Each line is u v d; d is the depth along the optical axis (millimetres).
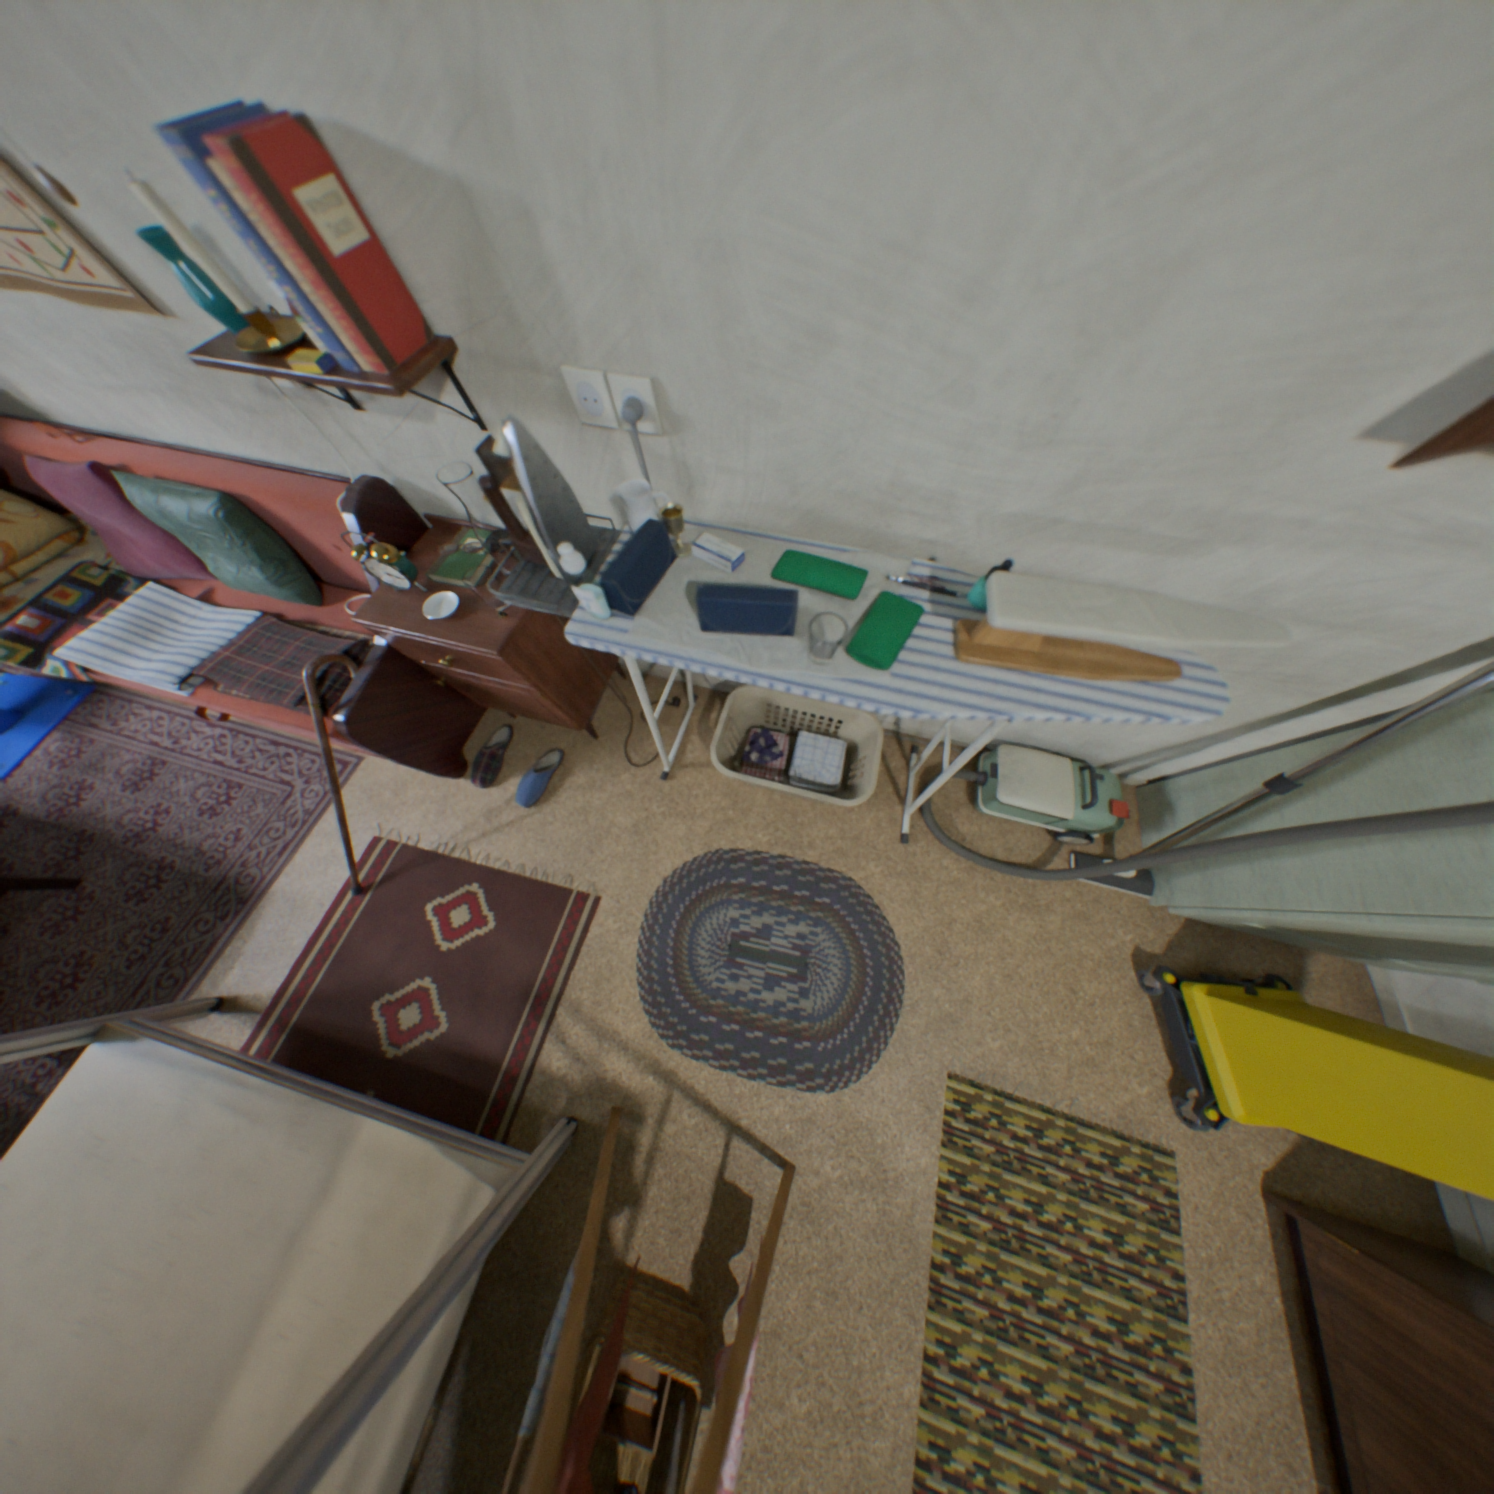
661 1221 968
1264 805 1020
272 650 1097
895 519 747
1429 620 662
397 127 466
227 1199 822
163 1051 926
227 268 654
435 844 1349
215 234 614
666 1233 960
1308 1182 988
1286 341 438
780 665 616
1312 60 310
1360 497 542
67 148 565
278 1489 396
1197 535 637
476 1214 810
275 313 695
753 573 698
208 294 613
